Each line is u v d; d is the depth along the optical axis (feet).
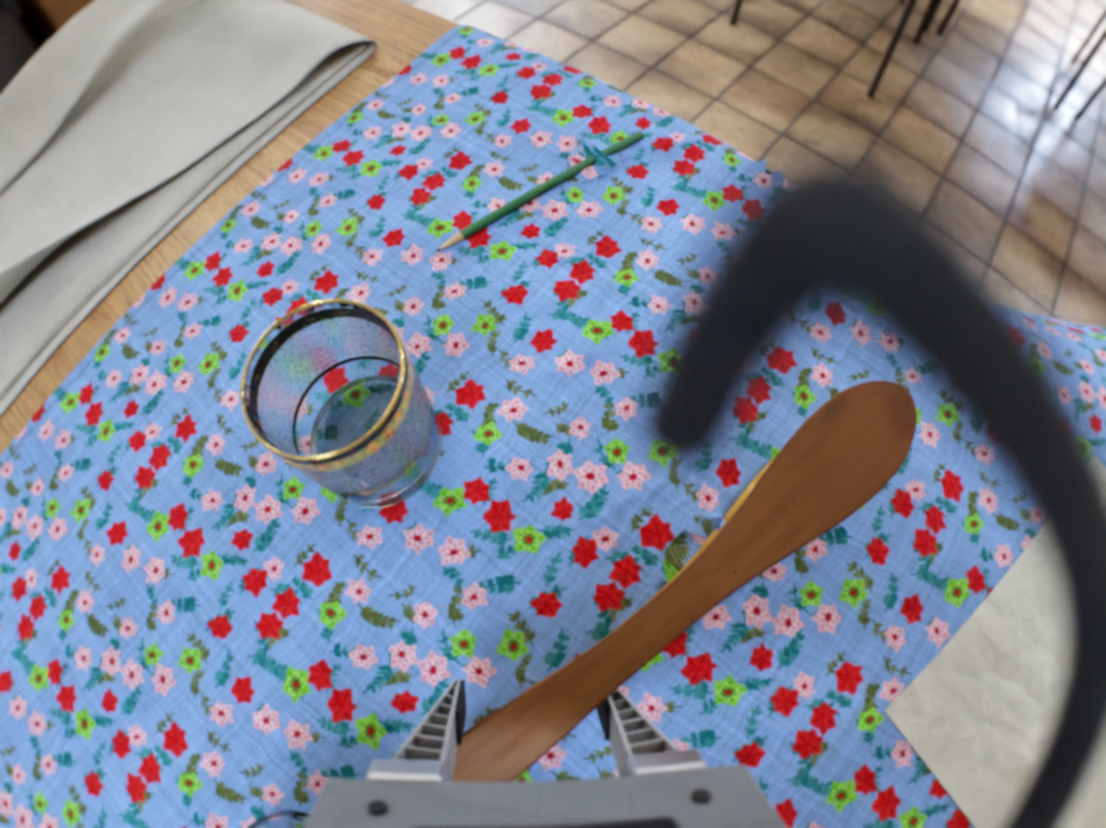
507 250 1.256
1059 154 4.740
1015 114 4.925
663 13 5.305
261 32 1.501
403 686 0.945
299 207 1.318
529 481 1.074
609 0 5.389
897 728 0.903
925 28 5.347
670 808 0.526
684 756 0.635
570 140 1.368
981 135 4.765
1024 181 4.564
